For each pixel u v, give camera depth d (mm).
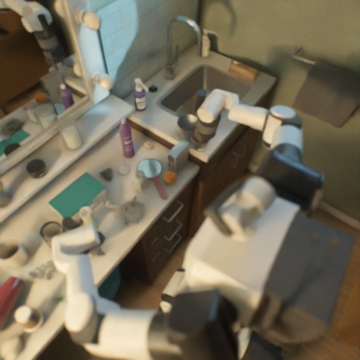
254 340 1370
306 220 643
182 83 1612
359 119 1575
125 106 1378
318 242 612
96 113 1348
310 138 1837
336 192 1997
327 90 1486
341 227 2093
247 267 589
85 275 772
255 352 1330
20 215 1220
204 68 1703
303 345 1669
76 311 658
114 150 1428
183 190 1428
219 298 564
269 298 568
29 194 1101
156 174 1341
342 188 1945
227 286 581
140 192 1296
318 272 574
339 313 1769
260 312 647
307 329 576
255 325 730
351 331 1437
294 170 733
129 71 1444
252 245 617
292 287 559
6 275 1081
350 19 1305
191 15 1640
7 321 995
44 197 1271
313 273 574
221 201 547
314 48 1474
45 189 1294
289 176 731
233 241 626
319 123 1732
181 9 1539
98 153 1415
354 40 1349
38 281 1071
